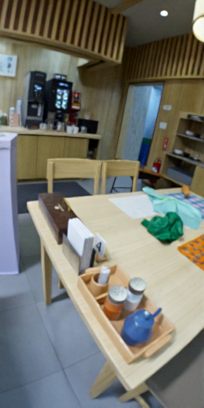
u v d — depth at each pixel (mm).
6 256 1133
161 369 452
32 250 1486
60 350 799
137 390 470
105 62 2702
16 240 1208
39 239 1638
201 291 456
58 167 1269
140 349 294
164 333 301
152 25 2344
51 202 687
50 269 906
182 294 443
